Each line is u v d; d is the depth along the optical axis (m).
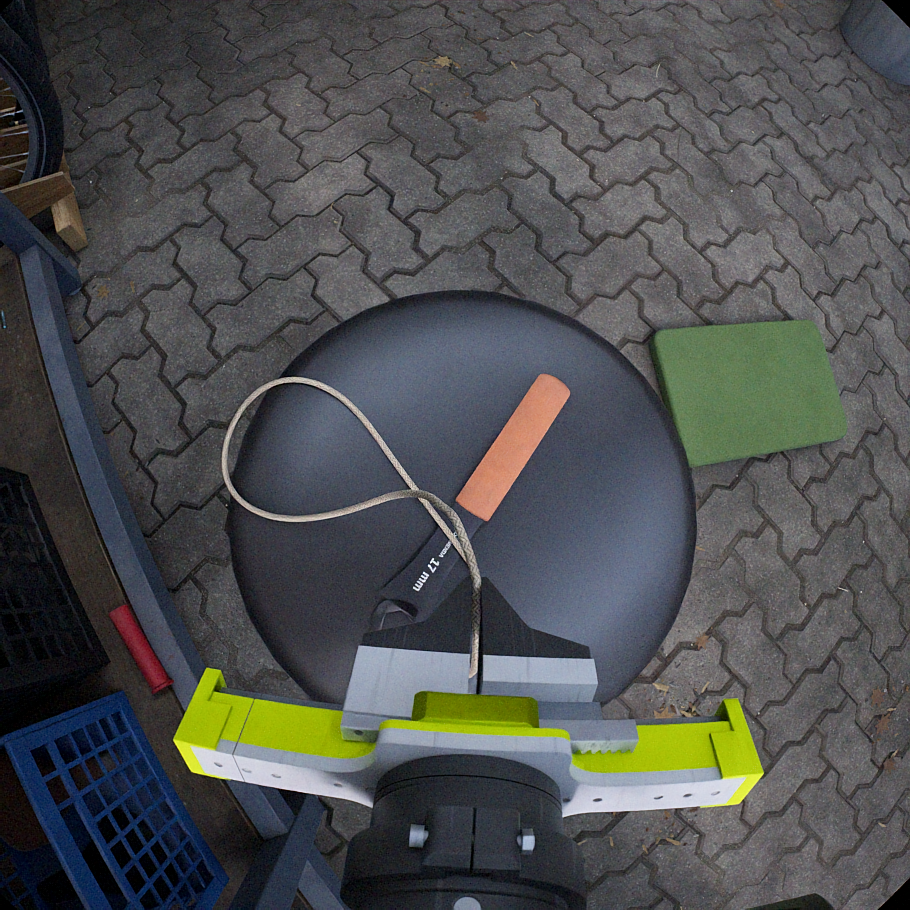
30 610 0.590
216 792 0.683
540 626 0.355
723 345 1.052
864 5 1.266
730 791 0.149
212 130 1.130
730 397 1.030
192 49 1.189
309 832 0.733
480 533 0.367
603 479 0.377
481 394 0.384
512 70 1.217
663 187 1.167
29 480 0.750
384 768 0.147
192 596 0.929
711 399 1.026
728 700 0.171
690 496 0.385
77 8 1.218
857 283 1.163
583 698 0.174
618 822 0.889
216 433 0.990
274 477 0.366
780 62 1.325
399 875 0.108
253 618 0.355
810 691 0.956
